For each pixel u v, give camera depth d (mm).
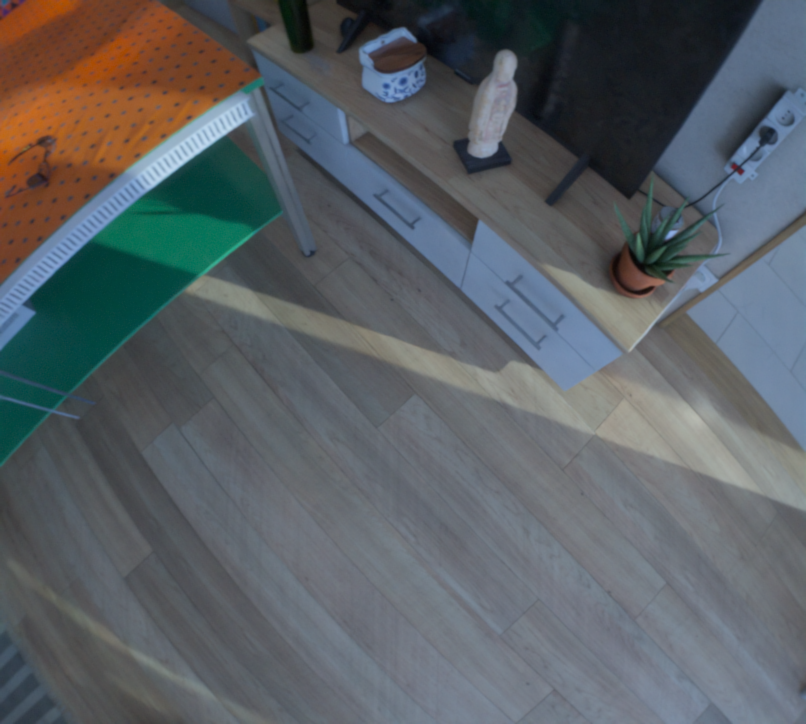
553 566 1147
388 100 964
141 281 1143
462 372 1293
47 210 670
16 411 1059
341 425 1264
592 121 748
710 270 991
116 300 1132
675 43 499
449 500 1204
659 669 1048
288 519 1201
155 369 1322
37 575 1157
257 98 773
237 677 1086
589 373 1020
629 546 1150
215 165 1235
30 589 1144
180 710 1055
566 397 1265
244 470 1238
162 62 758
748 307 1322
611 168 799
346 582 1154
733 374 1264
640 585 1119
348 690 1074
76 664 1083
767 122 585
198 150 735
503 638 1101
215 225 1178
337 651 1105
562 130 826
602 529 1166
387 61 884
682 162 846
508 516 1187
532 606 1121
